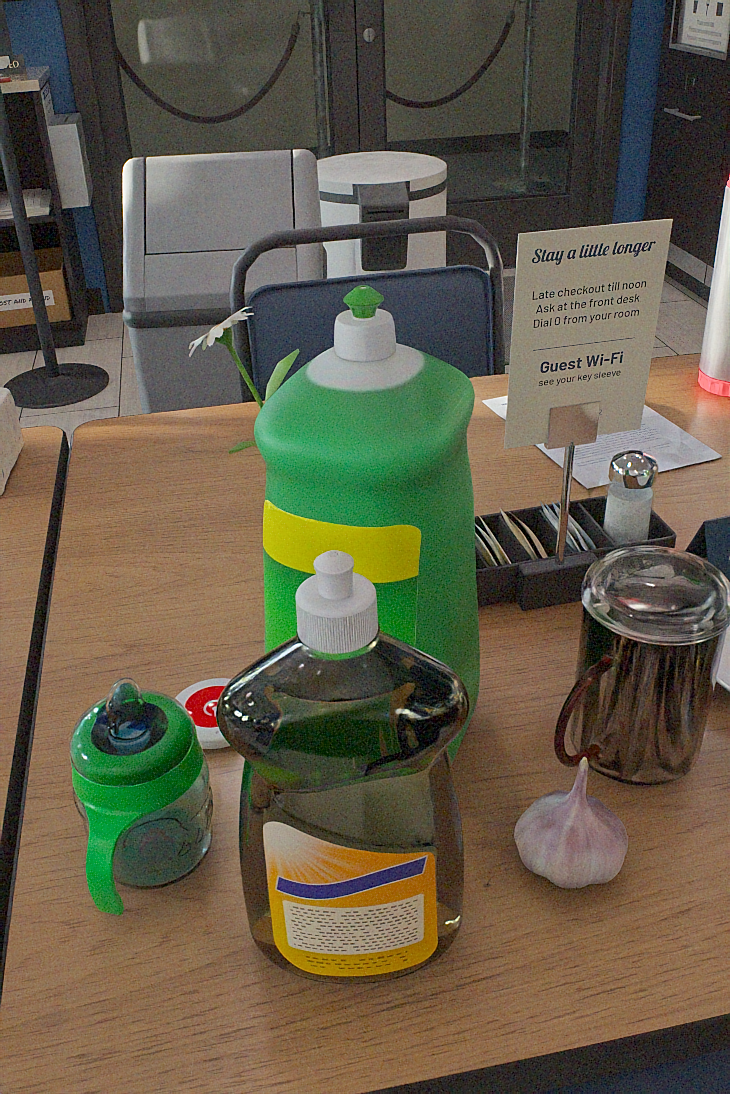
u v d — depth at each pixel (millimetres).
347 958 452
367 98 3429
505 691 648
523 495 864
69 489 905
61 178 3022
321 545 472
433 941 460
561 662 671
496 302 1272
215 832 556
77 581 776
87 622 730
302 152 1714
